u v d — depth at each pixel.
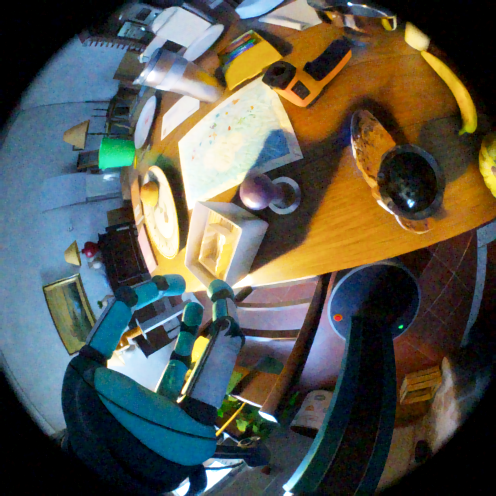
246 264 0.273
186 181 0.357
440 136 0.059
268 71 0.107
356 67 0.088
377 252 0.169
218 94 0.229
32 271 0.699
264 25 0.100
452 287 0.387
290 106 0.178
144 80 0.117
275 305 0.505
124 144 0.516
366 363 0.381
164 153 0.402
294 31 0.089
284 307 0.474
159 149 0.419
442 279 0.447
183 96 0.299
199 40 0.186
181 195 0.384
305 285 1.048
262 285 0.702
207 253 0.273
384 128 0.115
